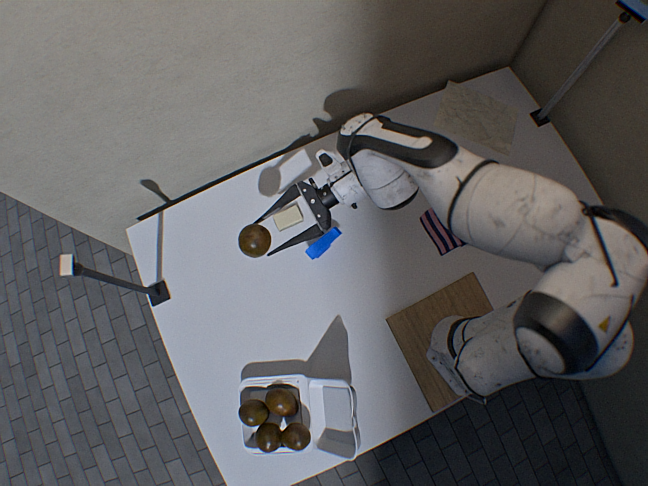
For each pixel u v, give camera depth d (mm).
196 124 898
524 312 351
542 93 1220
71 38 510
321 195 746
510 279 1038
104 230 1134
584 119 1080
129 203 1070
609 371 366
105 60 591
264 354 992
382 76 1061
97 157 817
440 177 450
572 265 344
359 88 1072
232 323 1015
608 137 1010
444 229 1076
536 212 342
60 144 712
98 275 720
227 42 701
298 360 987
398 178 619
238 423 941
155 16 563
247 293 1037
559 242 340
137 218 1173
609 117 971
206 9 602
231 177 1227
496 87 1222
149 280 1049
